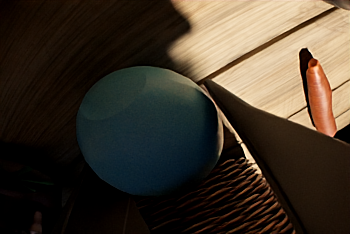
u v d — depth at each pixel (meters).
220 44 0.077
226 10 0.063
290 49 0.087
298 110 0.149
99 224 0.057
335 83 0.128
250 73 0.097
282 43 0.082
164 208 0.155
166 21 0.063
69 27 0.054
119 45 0.067
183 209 0.152
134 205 0.078
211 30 0.070
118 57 0.071
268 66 0.095
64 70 0.068
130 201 0.077
